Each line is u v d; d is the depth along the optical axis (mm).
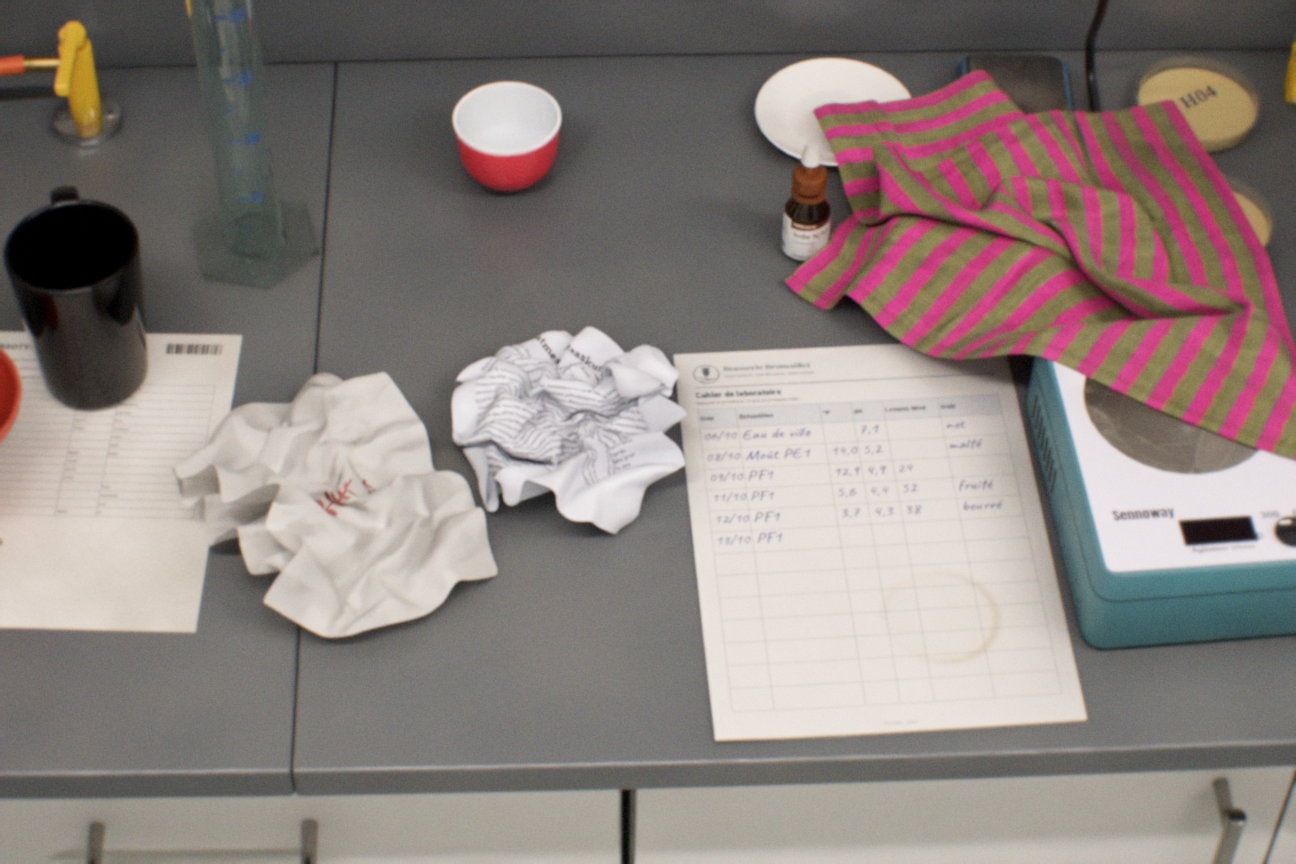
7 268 1570
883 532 1585
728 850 1612
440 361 1679
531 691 1505
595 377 1651
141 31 1845
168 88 1855
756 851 1614
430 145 1816
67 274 1644
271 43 1858
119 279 1569
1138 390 1571
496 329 1698
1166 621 1508
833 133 1795
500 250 1747
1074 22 1871
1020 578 1561
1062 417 1560
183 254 1742
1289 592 1500
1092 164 1795
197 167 1800
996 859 1633
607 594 1553
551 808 1571
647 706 1499
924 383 1667
